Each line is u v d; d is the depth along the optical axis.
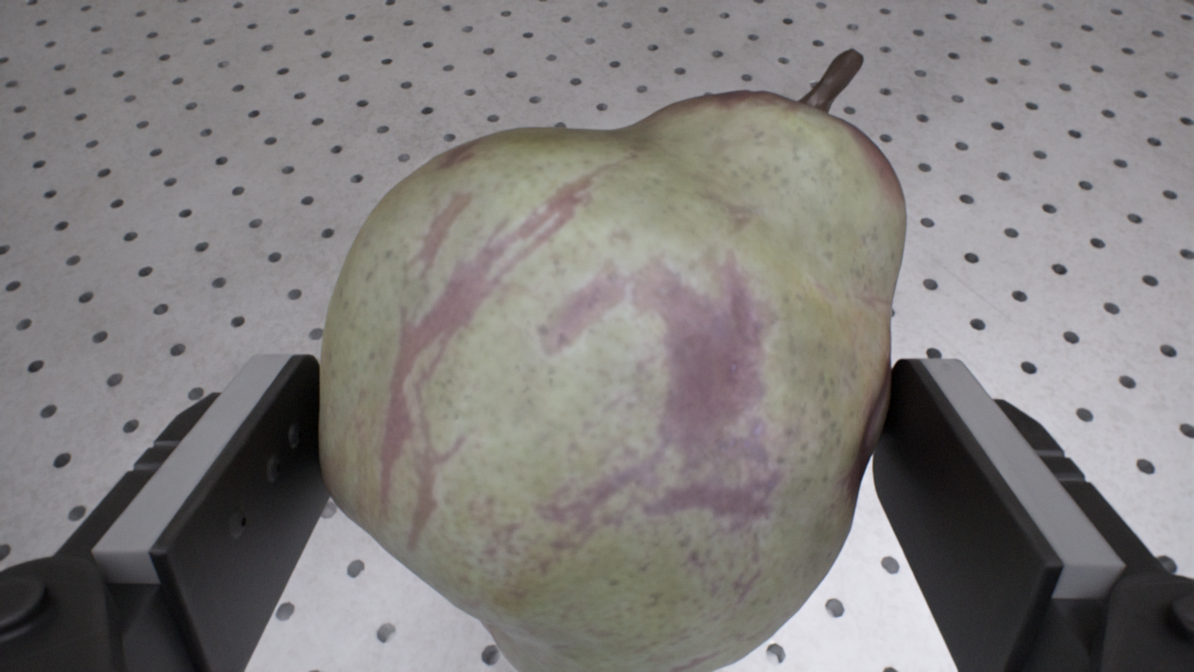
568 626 0.078
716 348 0.075
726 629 0.084
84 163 0.373
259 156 0.373
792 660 0.237
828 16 0.425
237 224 0.347
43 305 0.324
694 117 0.092
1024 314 0.308
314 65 0.412
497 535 0.072
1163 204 0.339
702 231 0.078
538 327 0.072
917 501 0.090
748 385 0.076
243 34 0.430
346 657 0.241
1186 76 0.387
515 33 0.424
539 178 0.079
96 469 0.280
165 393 0.298
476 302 0.074
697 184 0.083
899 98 0.384
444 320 0.075
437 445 0.073
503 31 0.425
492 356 0.072
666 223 0.077
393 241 0.080
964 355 0.298
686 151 0.087
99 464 0.281
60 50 0.425
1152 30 0.409
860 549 0.256
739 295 0.077
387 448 0.076
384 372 0.078
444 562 0.076
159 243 0.342
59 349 0.311
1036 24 0.415
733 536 0.078
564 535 0.072
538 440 0.070
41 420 0.292
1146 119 0.370
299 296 0.330
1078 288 0.314
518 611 0.076
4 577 0.062
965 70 0.395
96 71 0.414
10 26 0.439
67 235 0.346
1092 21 0.415
